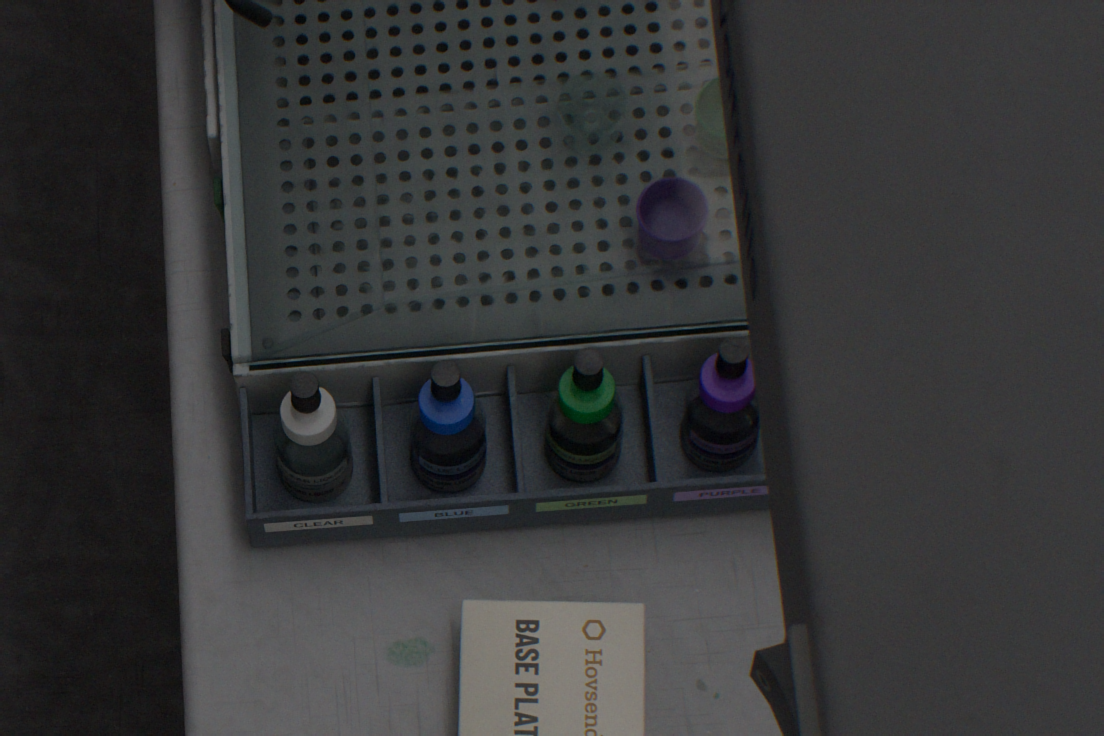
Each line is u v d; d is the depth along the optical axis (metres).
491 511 1.534
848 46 0.521
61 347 2.565
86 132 2.637
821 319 0.508
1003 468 0.483
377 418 1.548
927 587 0.484
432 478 1.550
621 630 1.495
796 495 0.504
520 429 1.577
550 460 1.556
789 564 0.520
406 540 1.571
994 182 0.501
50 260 2.596
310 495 1.559
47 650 2.466
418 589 1.560
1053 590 0.474
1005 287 0.494
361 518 1.536
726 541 1.552
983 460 0.485
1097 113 0.503
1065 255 0.495
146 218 2.600
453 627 1.551
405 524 1.547
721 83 0.570
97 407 2.541
